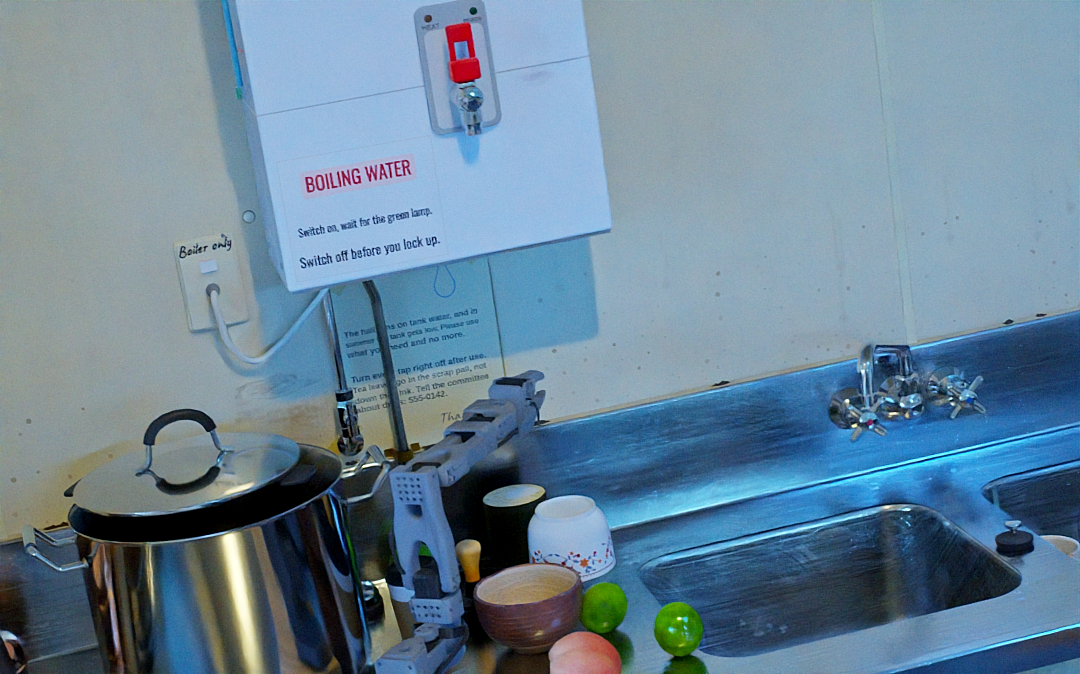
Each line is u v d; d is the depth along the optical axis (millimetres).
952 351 2767
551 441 2663
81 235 2478
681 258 2662
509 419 2386
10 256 2464
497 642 2361
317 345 2575
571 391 2667
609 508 2702
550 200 2394
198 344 2540
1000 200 2748
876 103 2677
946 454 2796
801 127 2660
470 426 2348
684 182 2640
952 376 2755
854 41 2651
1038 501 2706
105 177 2469
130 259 2498
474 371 2627
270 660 2252
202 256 2507
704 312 2686
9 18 2403
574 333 2650
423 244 2370
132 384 2532
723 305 2690
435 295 2593
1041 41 2711
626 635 2380
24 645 2561
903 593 2678
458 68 2281
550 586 2426
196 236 2510
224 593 2220
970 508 2600
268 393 2574
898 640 2262
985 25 2688
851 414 2681
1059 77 2729
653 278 2659
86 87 2441
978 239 2753
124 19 2434
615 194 2622
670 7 2585
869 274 2728
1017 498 2698
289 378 2576
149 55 2450
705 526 2674
